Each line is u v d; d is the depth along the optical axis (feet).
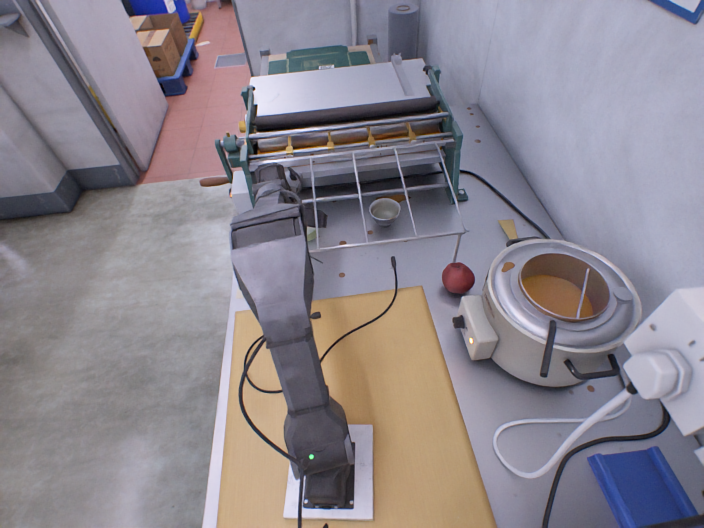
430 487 1.990
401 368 2.414
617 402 1.197
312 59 4.977
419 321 2.623
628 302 2.039
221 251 6.899
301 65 4.881
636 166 2.254
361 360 2.465
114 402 5.212
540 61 3.092
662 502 1.887
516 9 3.364
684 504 1.833
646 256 2.261
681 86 1.921
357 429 2.150
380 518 1.918
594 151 2.590
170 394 5.233
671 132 2.004
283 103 3.482
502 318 2.069
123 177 8.156
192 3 15.458
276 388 2.380
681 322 0.997
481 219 3.217
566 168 2.917
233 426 2.248
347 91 3.555
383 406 2.269
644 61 2.118
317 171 3.268
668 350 1.020
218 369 5.425
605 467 1.941
